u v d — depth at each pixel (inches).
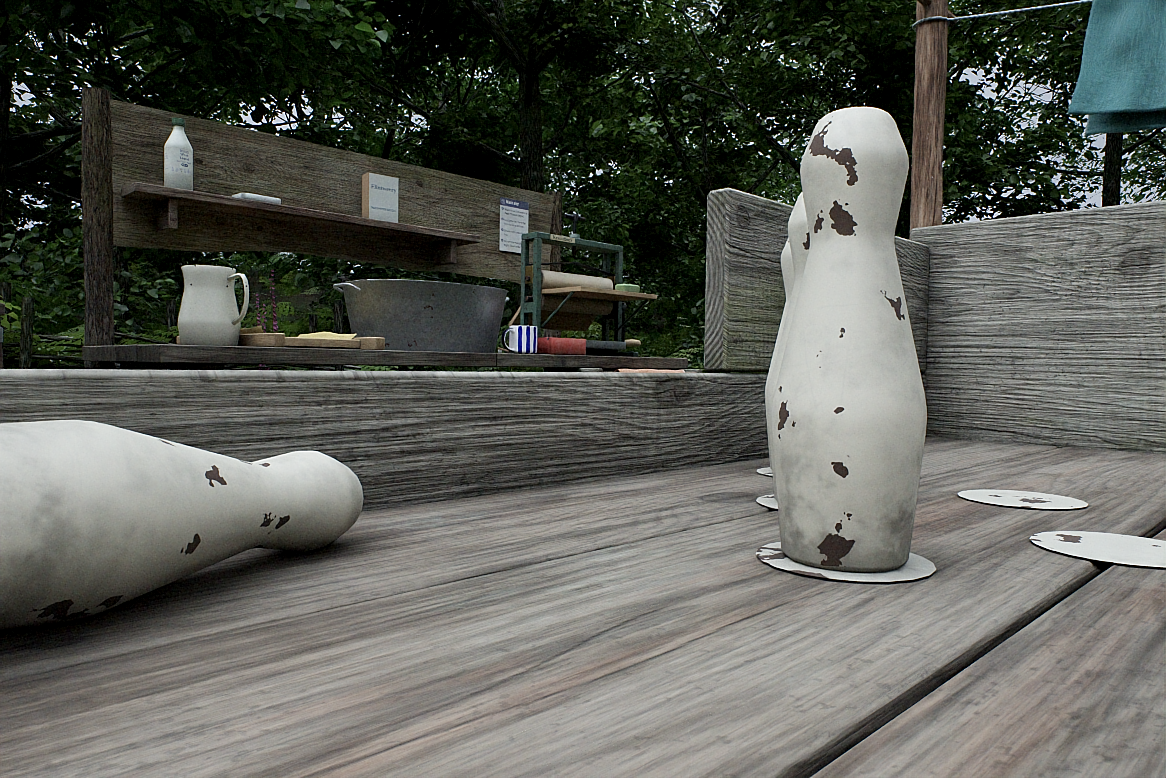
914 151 93.09
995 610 9.06
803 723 6.10
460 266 118.92
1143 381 27.35
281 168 99.12
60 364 182.69
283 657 7.30
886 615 8.81
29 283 218.37
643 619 8.55
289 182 99.96
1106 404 28.14
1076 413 28.81
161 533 8.17
